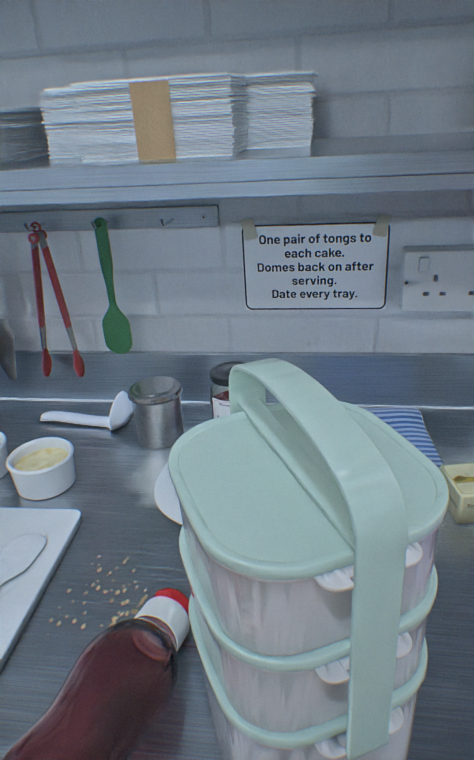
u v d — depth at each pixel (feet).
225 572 0.894
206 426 1.219
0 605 1.800
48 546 2.035
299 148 1.963
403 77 2.274
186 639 1.692
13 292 2.955
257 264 2.694
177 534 2.111
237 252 2.692
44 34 2.389
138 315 2.913
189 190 1.750
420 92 2.289
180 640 1.583
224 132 1.822
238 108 1.976
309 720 1.019
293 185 1.700
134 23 2.323
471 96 2.270
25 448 2.465
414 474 1.031
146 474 2.471
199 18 2.283
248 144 2.053
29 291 2.939
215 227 2.653
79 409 3.050
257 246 2.654
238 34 2.289
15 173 1.803
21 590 1.852
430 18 2.174
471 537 2.012
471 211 2.463
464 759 1.344
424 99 2.298
